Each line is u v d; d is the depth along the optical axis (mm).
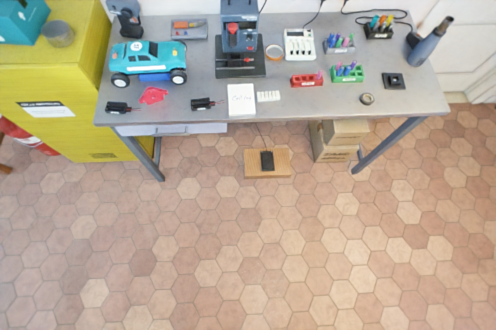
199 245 1715
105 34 1248
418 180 1915
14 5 953
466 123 2110
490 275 1674
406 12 1322
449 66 1937
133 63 1018
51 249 1689
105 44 1245
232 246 1716
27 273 1632
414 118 1231
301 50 1192
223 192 1856
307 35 1202
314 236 1750
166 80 1142
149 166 1580
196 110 1082
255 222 1779
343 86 1145
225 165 1936
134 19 1165
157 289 1613
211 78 1150
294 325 1549
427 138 2053
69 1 1151
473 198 1869
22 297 1580
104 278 1631
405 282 1650
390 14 1323
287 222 1782
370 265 1685
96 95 1184
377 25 1203
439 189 1892
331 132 1637
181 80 1080
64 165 1914
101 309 1564
